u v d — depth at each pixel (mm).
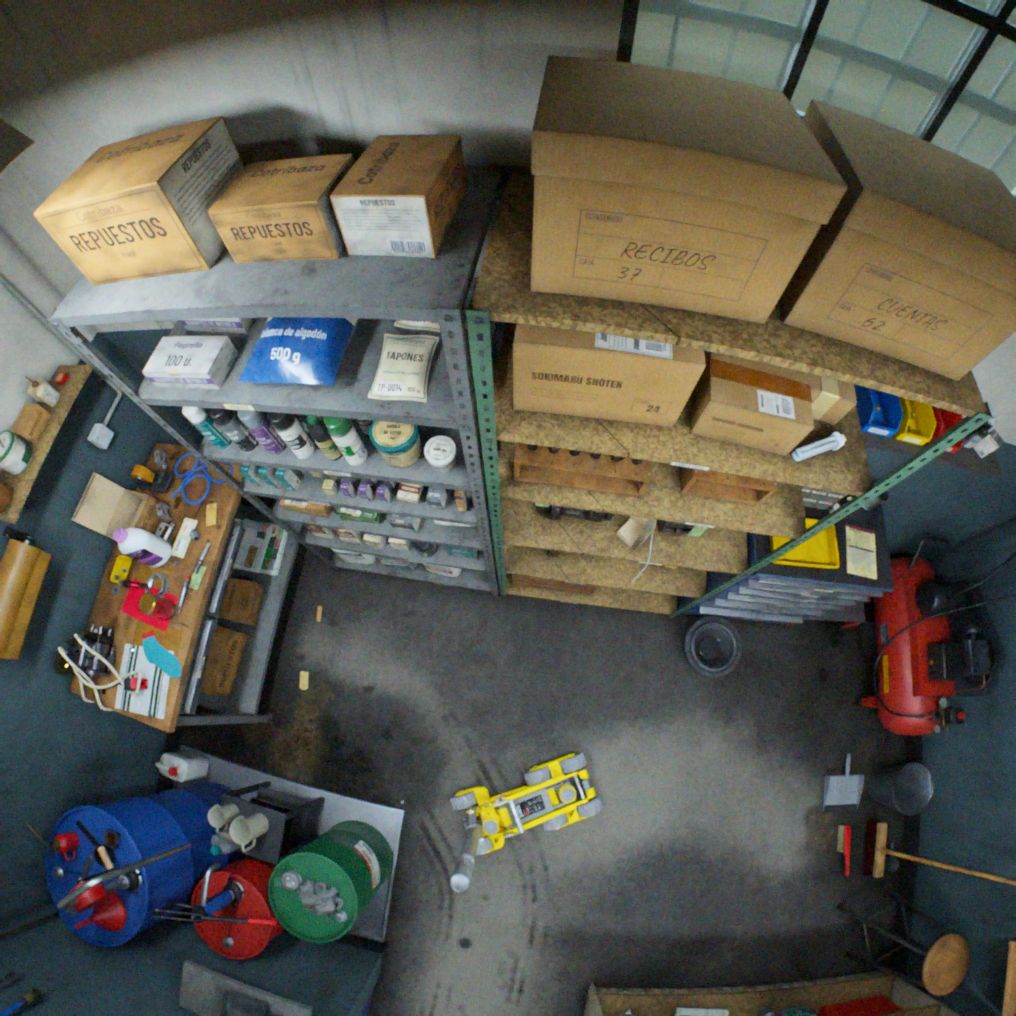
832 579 1561
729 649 2234
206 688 1940
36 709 1297
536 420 1005
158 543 1611
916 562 2057
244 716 1995
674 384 859
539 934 1859
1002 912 1190
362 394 989
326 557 2427
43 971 877
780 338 648
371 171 635
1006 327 499
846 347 647
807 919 1805
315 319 953
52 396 1200
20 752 1204
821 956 1713
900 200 416
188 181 611
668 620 2457
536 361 854
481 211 762
